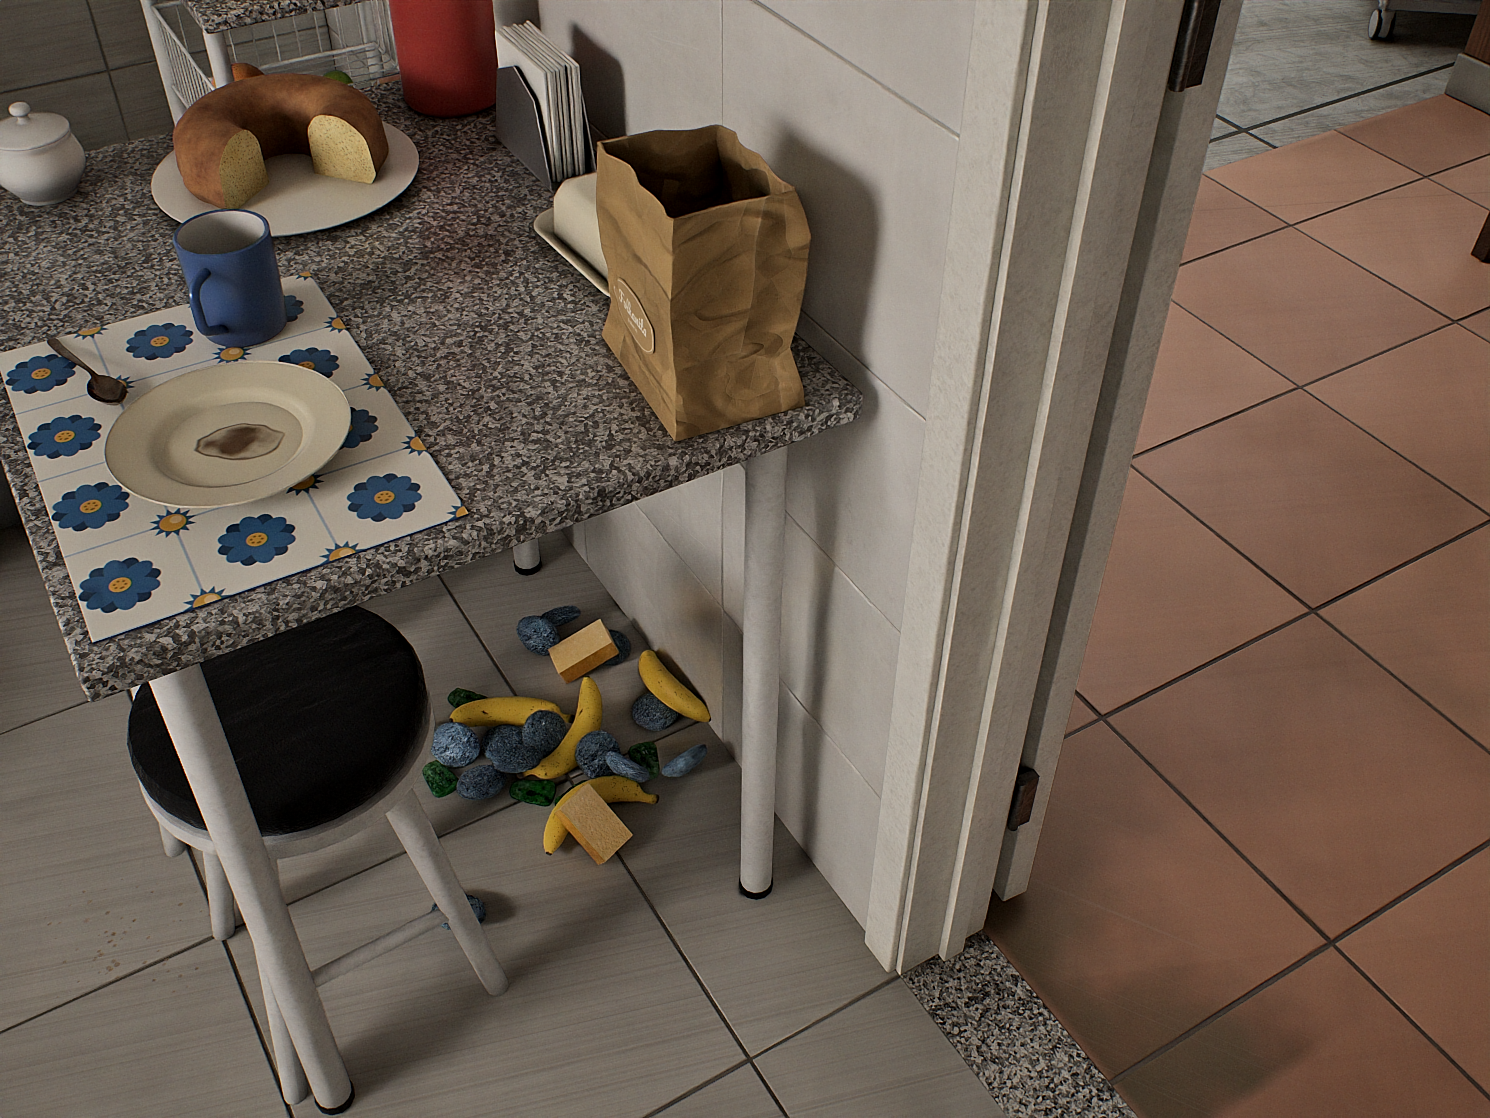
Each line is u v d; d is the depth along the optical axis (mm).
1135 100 981
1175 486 2326
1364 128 3261
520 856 1787
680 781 1876
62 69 2219
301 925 1712
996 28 937
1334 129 3258
